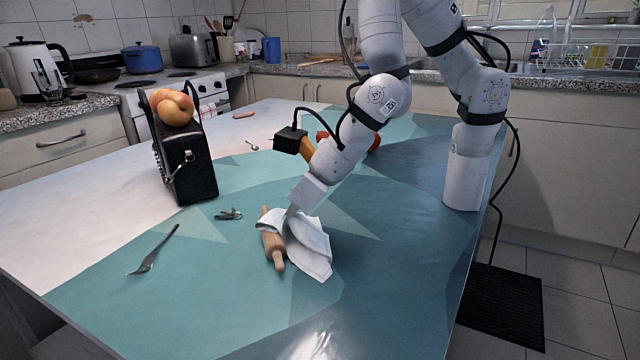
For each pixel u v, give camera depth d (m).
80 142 1.365
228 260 0.689
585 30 1.751
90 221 0.841
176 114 0.830
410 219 0.799
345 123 0.571
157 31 2.166
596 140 1.455
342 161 0.590
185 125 0.884
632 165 1.433
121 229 0.805
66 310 0.585
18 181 1.209
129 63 1.846
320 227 0.747
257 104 1.864
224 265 0.676
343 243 0.726
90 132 1.391
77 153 1.363
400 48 0.535
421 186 0.944
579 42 1.782
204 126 1.529
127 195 0.958
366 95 0.528
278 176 1.035
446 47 0.656
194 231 0.786
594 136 1.453
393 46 0.525
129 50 1.808
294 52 2.595
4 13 1.512
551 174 1.594
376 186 0.954
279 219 0.760
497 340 1.347
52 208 0.907
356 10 2.247
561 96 1.448
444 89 1.658
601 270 1.675
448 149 1.181
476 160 0.761
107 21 1.894
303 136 0.628
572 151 1.514
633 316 1.426
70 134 1.327
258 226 0.723
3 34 1.523
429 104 1.723
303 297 0.593
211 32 2.396
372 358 0.485
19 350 1.240
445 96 1.670
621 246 1.583
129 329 0.545
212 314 0.566
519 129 1.577
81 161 1.382
